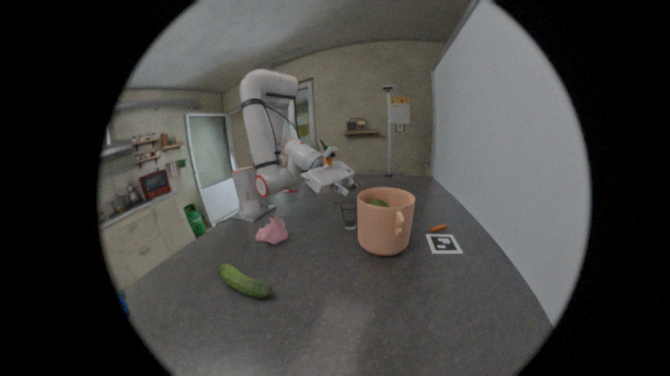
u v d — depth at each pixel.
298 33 1.120
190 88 1.488
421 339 0.178
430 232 0.472
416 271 0.328
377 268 0.353
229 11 0.527
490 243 0.363
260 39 1.068
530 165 0.226
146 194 1.025
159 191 1.182
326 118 1.921
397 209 0.321
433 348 0.158
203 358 0.118
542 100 0.142
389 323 0.218
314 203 0.770
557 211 0.143
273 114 0.546
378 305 0.257
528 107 0.194
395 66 1.438
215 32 0.695
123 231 0.650
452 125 0.728
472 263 0.312
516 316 0.144
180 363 0.087
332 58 1.574
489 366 0.093
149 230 0.987
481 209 0.475
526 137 0.227
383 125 1.769
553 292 0.109
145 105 0.839
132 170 0.930
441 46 1.154
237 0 0.449
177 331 0.140
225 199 2.529
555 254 0.133
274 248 0.438
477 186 0.511
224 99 2.210
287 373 0.137
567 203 0.117
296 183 0.560
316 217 0.626
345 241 0.466
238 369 0.124
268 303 0.260
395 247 0.360
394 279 0.315
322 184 0.392
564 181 0.124
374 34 1.211
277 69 1.788
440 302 0.237
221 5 0.427
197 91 1.669
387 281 0.312
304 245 0.453
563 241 0.118
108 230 0.470
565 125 0.100
